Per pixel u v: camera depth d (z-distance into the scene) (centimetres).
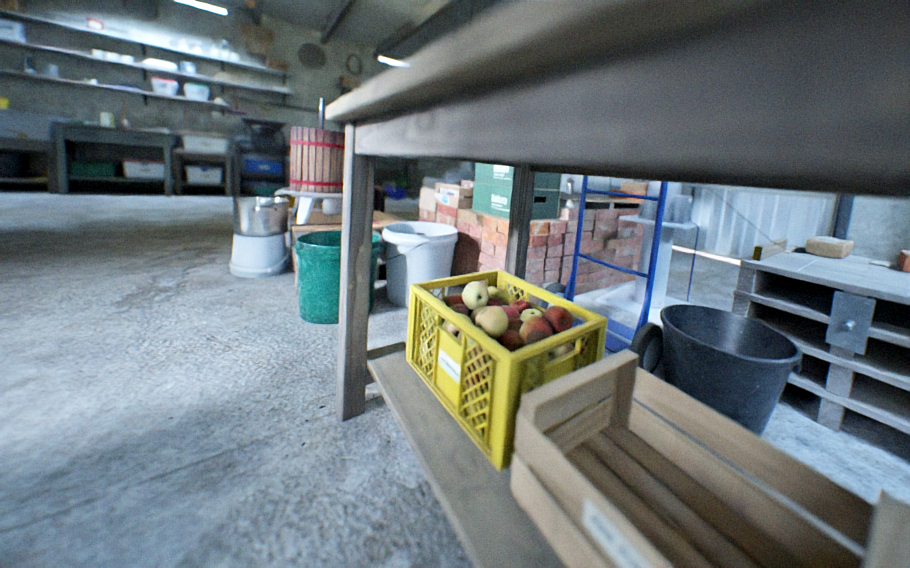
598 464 59.5
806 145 14.3
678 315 113.6
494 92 32.6
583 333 67.4
